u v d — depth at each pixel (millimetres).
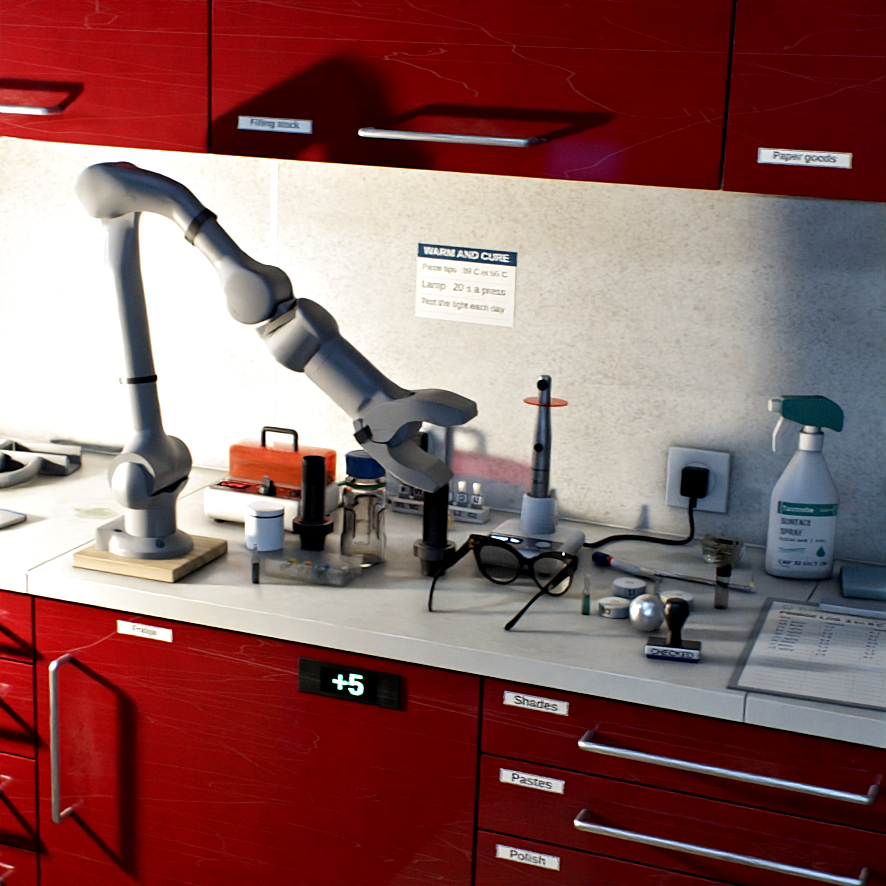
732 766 1908
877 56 1883
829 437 2326
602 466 2456
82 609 2192
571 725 1971
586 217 2387
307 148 2158
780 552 2259
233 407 2661
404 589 2175
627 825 1972
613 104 2002
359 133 2091
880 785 1849
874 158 1907
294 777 2127
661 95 1979
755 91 1939
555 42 2012
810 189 1939
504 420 2497
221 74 2180
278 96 2158
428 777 2056
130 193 2111
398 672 2040
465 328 2489
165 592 2135
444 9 2053
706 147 1973
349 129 2131
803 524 2245
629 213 2363
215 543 2275
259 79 2162
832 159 1923
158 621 2153
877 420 2298
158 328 2681
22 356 2787
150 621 2157
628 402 2421
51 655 2226
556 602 2147
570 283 2416
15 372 2799
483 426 2512
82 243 2699
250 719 2133
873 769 1848
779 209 2286
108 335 2718
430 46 2070
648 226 2357
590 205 2381
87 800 2255
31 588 2200
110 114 2252
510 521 2357
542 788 2002
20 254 2746
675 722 1922
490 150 2069
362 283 2535
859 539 2341
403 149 2111
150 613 2140
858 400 2301
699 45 1951
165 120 2224
